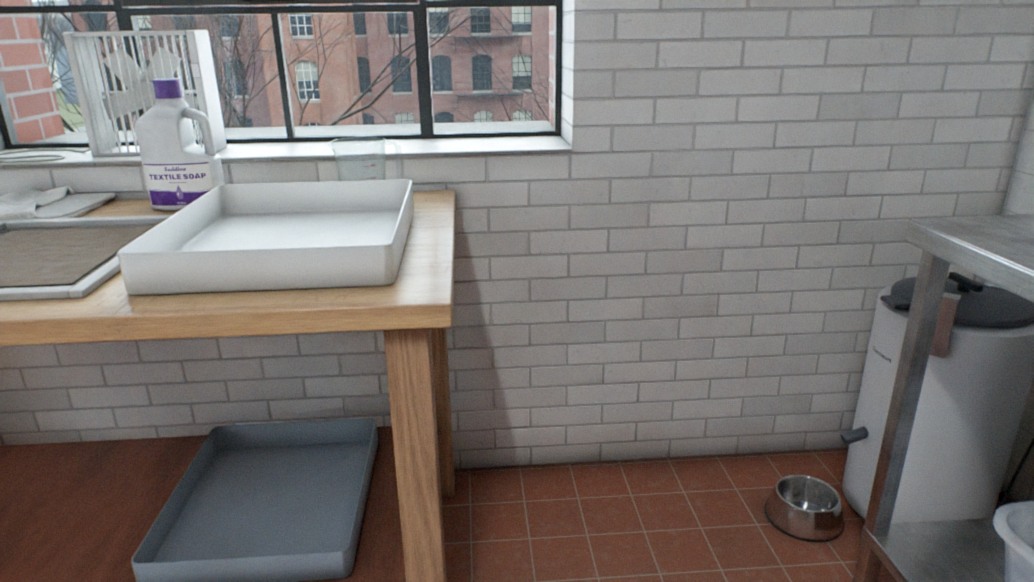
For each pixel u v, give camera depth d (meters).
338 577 1.371
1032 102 1.785
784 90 1.739
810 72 1.727
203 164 1.549
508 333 1.929
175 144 1.523
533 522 1.853
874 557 1.522
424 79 1.862
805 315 1.975
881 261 1.930
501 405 2.011
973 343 1.515
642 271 1.890
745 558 1.717
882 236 1.903
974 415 1.570
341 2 1.779
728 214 1.848
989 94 1.780
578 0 1.628
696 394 2.045
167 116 1.510
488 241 1.828
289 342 1.892
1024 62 1.756
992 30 1.722
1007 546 1.313
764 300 1.948
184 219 1.305
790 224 1.871
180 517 1.551
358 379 1.948
